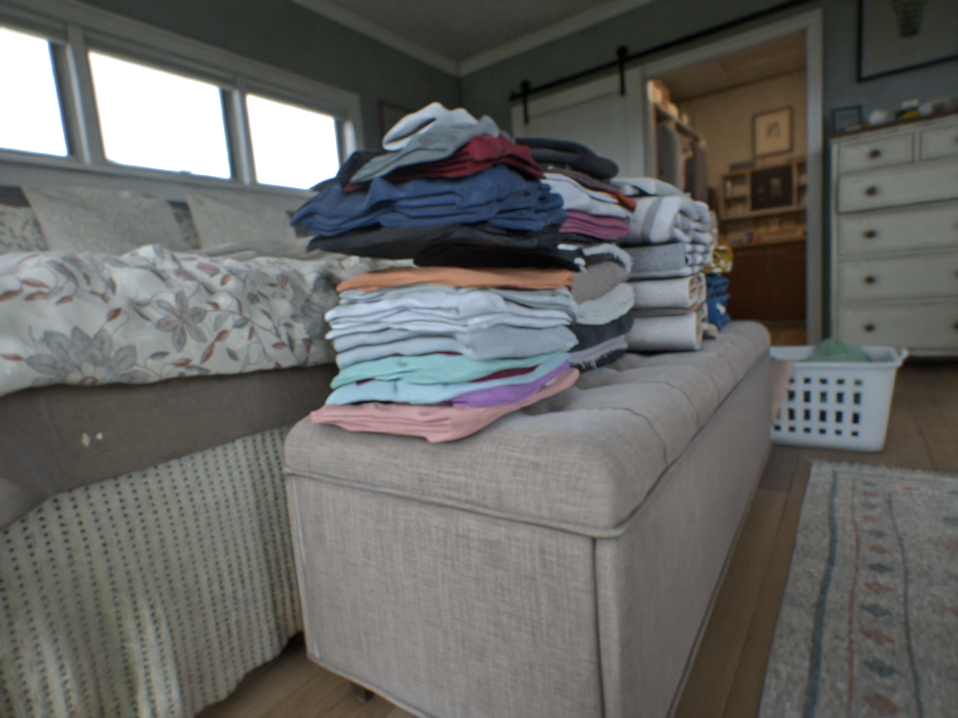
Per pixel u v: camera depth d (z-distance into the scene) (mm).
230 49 2936
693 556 713
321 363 920
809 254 3282
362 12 3602
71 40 2346
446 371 587
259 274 855
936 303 2639
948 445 1673
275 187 3281
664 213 999
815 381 1704
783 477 1524
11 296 587
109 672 684
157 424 742
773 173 5412
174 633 719
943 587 951
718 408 872
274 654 878
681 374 814
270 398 886
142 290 701
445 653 611
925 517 1212
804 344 4089
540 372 676
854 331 2850
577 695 516
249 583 834
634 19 3686
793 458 1670
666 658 603
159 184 2626
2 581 598
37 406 639
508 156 607
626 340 1068
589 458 492
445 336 621
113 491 699
